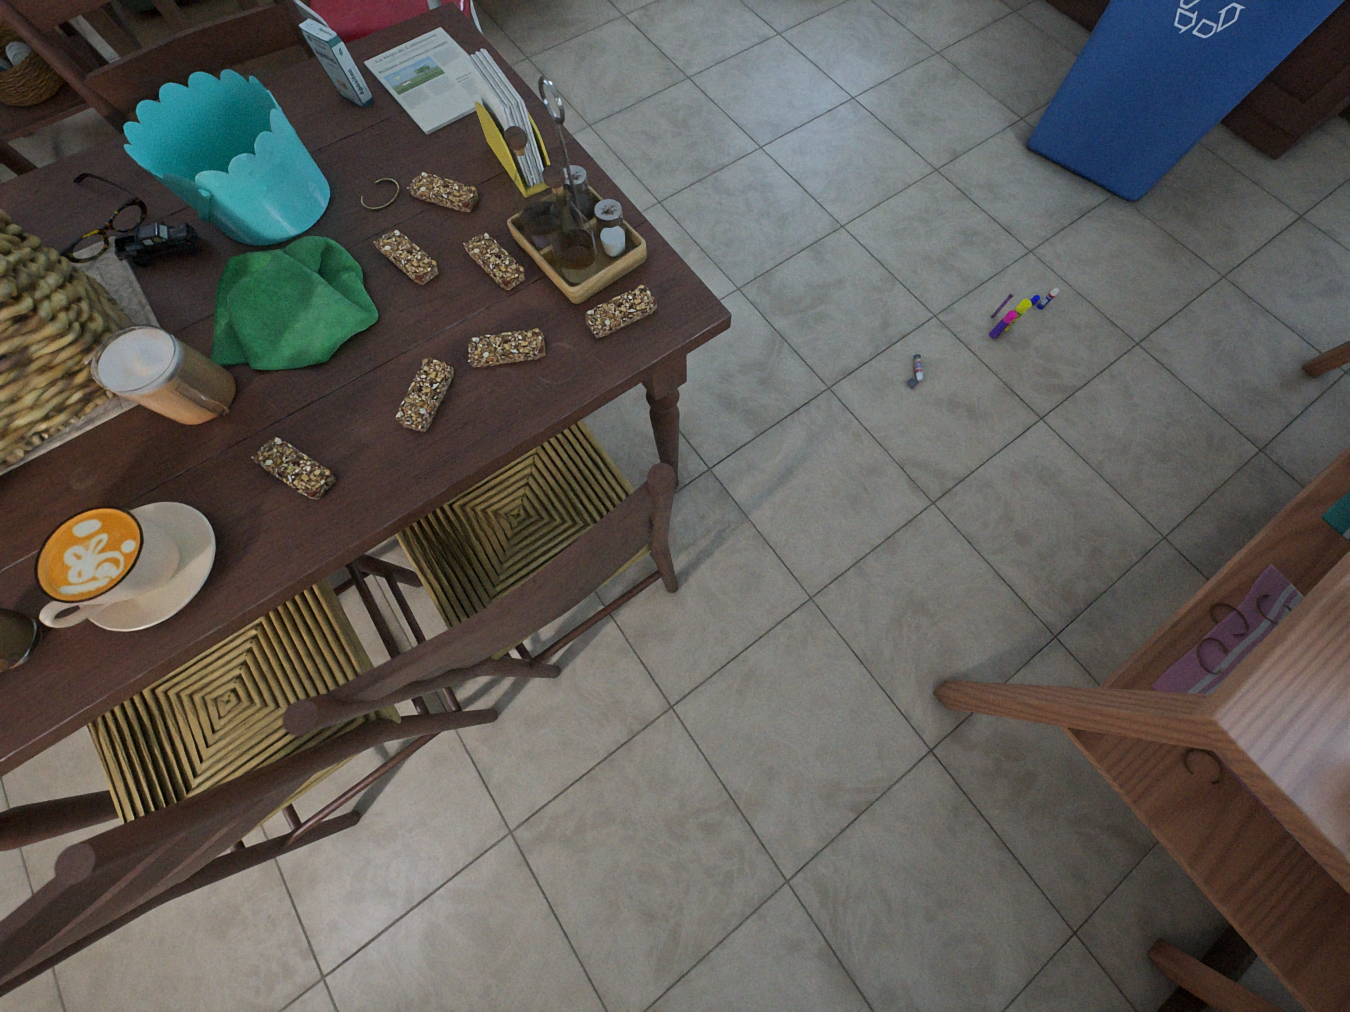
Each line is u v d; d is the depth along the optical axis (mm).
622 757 1222
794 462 1470
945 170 1838
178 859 549
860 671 1291
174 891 760
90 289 655
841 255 1710
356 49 896
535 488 958
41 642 576
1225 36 1376
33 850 1146
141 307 715
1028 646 1316
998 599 1353
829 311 1638
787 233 1736
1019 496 1446
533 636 1307
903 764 1226
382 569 1157
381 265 749
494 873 1144
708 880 1146
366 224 772
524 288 740
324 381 687
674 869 1152
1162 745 861
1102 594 1363
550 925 1116
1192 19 1390
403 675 477
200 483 639
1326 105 1692
